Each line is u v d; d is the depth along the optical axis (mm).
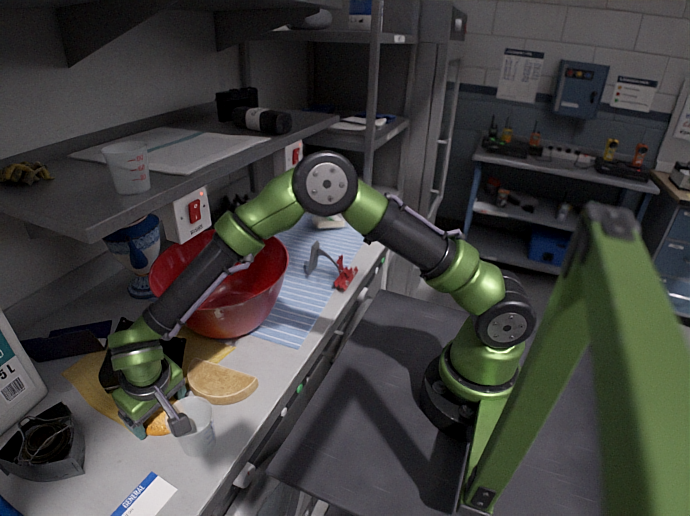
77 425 559
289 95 1608
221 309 656
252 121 937
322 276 995
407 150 1706
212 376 661
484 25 2354
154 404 514
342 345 942
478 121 2672
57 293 827
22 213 547
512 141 2414
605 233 201
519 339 504
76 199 571
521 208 2496
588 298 185
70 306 851
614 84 2198
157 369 474
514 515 470
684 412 99
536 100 2444
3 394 536
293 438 576
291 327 823
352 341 769
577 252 228
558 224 2301
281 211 417
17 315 744
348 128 1332
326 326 831
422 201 1796
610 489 100
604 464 110
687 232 1912
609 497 99
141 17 607
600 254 184
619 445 104
